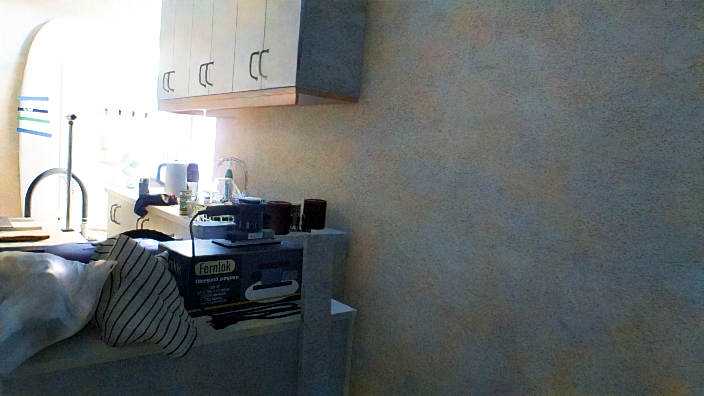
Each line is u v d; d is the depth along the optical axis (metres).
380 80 2.371
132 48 5.304
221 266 1.339
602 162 1.571
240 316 1.276
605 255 1.562
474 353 1.946
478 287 1.934
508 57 1.835
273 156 3.125
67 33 4.839
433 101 2.116
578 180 1.631
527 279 1.772
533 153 1.757
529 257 1.767
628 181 1.510
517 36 1.806
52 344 1.052
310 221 2.562
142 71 5.398
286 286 1.497
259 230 1.483
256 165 3.292
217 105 2.897
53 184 4.813
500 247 1.859
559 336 1.677
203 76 3.032
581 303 1.620
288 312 1.410
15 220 2.873
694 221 1.373
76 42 4.890
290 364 1.368
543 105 1.728
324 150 2.712
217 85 2.876
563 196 1.671
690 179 1.381
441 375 2.073
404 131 2.247
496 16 1.875
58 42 4.788
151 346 1.108
